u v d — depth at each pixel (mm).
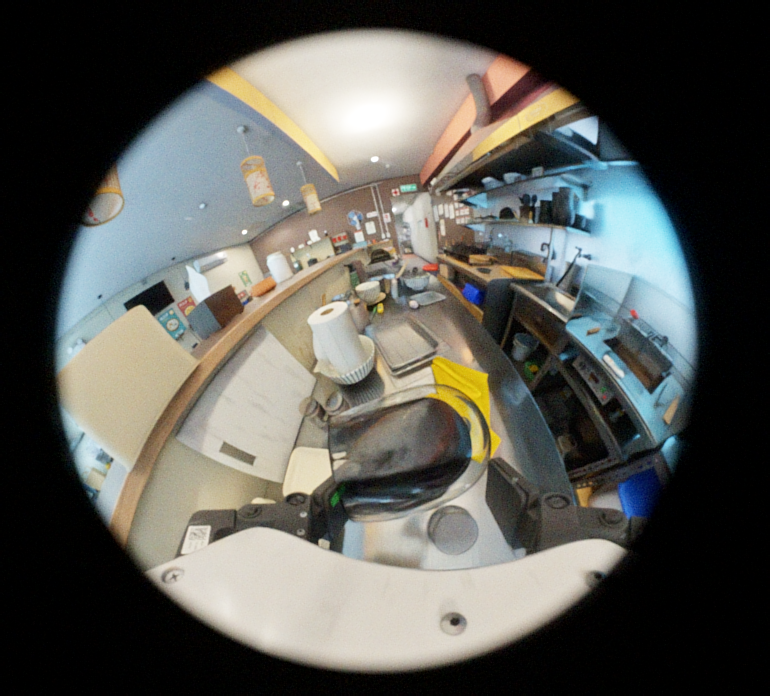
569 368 387
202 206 795
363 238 3580
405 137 962
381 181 2514
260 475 230
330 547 154
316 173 1553
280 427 337
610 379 174
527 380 868
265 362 360
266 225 2951
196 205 711
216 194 810
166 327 1400
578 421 367
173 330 1556
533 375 797
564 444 354
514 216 800
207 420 181
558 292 629
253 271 3774
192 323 303
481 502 170
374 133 850
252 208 1728
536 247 771
